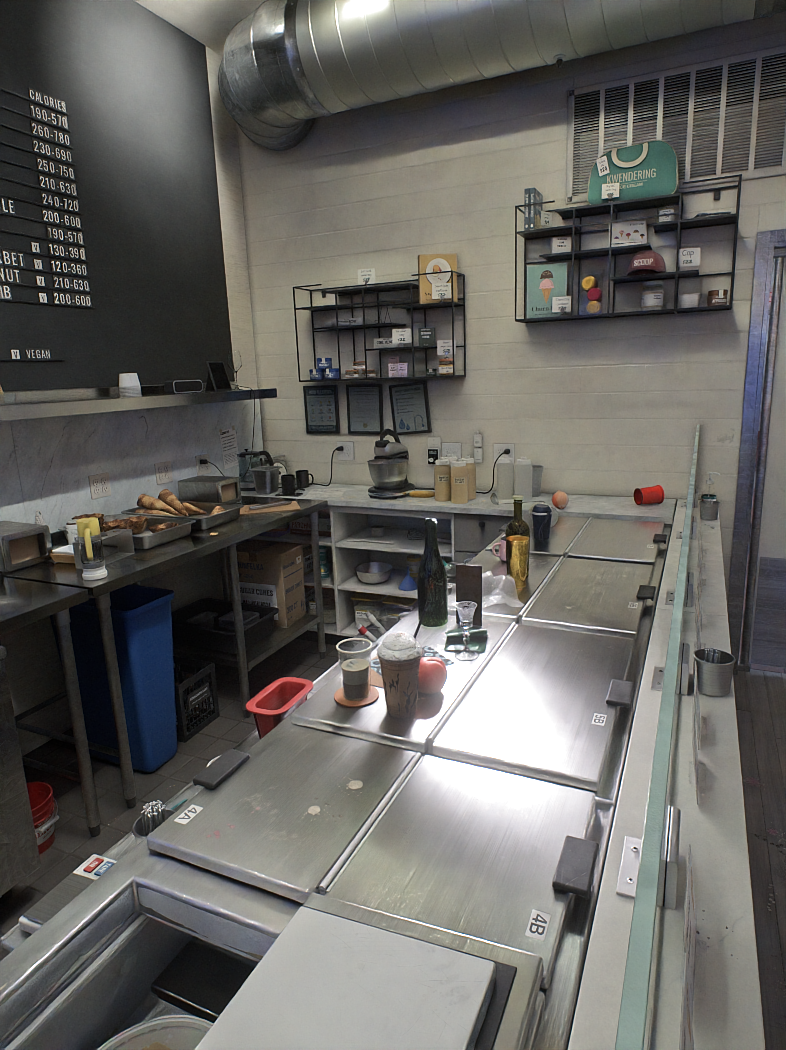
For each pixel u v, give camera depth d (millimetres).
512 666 1566
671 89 2976
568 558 2424
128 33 3170
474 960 717
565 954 826
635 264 3023
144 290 3355
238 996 702
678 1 2468
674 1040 675
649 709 1320
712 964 758
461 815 1049
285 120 3380
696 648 1592
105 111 3078
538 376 3501
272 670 3650
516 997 692
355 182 3692
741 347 3083
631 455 3390
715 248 3041
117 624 2545
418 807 1072
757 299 3008
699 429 3213
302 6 2970
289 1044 644
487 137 3351
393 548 3583
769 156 2883
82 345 3041
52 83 2827
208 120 3699
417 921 850
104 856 1162
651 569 2262
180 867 997
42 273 2837
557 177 3255
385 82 3025
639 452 3371
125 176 3204
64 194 2901
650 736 1225
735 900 847
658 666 1505
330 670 1863
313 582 3872
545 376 3485
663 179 2931
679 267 3105
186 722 3024
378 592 3684
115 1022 962
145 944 1004
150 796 2583
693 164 3008
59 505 2966
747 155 3077
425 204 3555
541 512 2665
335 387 3998
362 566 3921
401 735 1286
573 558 2422
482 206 3434
